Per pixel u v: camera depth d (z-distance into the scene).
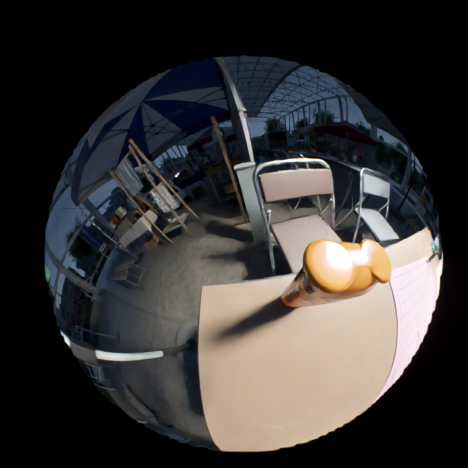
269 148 4.555
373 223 0.347
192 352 0.511
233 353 0.086
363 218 0.401
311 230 0.456
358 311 0.068
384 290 0.059
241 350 0.087
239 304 0.121
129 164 0.439
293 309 0.101
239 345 0.091
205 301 0.133
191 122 1.162
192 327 0.642
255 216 0.773
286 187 0.358
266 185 0.357
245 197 0.629
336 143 3.126
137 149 0.352
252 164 0.437
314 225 0.469
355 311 0.070
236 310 0.117
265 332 0.094
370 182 0.258
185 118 0.927
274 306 0.109
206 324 0.113
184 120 0.983
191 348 0.515
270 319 0.102
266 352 0.080
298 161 0.303
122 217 0.849
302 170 0.315
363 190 0.316
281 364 0.068
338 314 0.078
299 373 0.055
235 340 0.096
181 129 1.281
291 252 0.419
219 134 0.450
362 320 0.059
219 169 1.161
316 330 0.079
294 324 0.091
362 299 0.073
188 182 2.347
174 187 2.179
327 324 0.078
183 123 1.079
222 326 0.109
